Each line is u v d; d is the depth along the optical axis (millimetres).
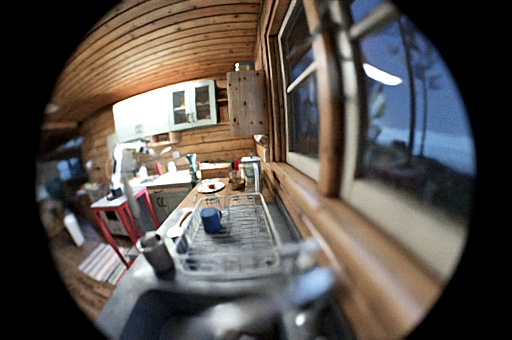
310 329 159
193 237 460
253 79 666
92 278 669
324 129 270
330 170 274
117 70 707
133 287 226
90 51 328
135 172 1573
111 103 1287
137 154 1639
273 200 746
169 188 1273
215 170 1246
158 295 250
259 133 763
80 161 2932
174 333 211
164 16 401
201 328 58
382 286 82
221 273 315
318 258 284
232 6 456
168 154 1702
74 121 1102
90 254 954
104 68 581
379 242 138
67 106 676
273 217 589
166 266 312
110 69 639
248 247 431
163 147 1665
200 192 918
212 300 264
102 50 395
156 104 1237
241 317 66
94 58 410
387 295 71
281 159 701
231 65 1273
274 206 682
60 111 644
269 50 525
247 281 299
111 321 112
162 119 1301
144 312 196
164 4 314
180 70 1156
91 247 1078
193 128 1513
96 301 474
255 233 502
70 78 390
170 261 332
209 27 619
